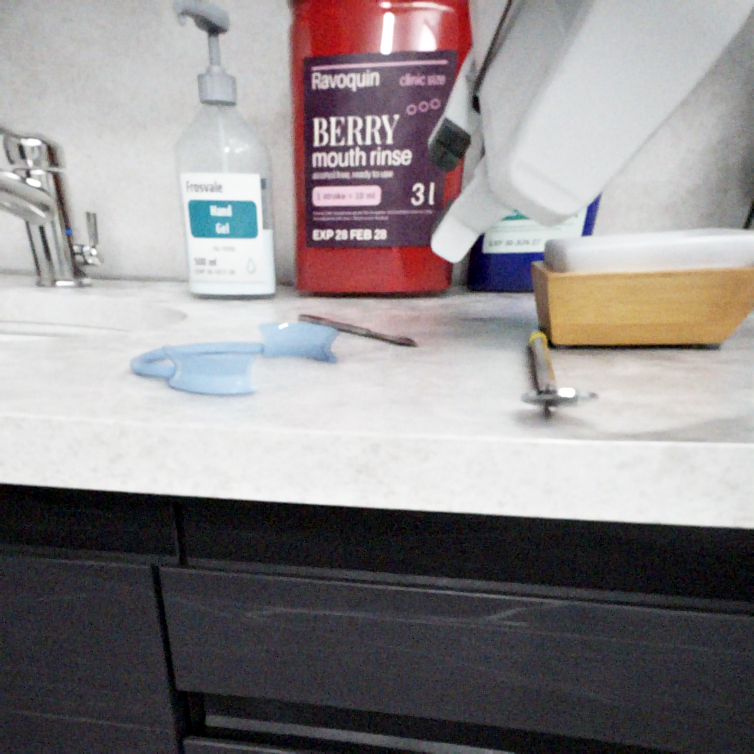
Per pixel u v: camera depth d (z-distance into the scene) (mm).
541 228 587
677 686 252
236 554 295
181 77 688
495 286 618
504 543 270
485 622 253
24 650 303
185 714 326
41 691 314
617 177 665
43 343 354
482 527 268
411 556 280
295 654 277
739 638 238
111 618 285
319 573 290
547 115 220
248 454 214
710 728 259
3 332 632
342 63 518
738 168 650
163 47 680
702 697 252
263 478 217
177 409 230
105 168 738
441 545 275
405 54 511
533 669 260
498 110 257
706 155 649
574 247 306
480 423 212
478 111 295
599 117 220
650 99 218
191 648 286
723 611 237
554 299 315
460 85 343
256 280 579
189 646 285
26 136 610
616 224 682
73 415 221
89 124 722
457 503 209
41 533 308
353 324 438
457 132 347
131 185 741
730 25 210
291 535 285
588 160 230
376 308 525
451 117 348
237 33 664
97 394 249
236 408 232
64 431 221
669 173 658
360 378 279
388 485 210
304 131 547
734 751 262
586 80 214
